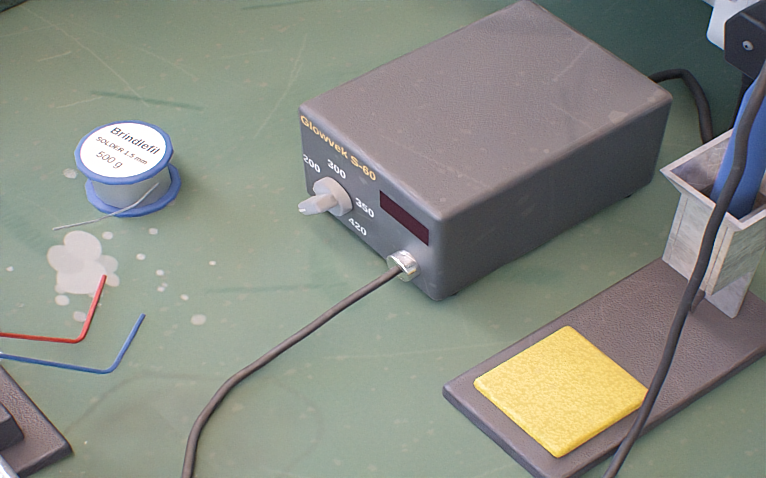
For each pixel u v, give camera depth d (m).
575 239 0.758
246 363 0.708
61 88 0.841
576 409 0.663
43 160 0.802
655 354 0.692
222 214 0.773
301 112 0.708
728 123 0.813
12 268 0.750
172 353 0.713
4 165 0.800
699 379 0.681
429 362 0.707
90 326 0.724
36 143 0.811
